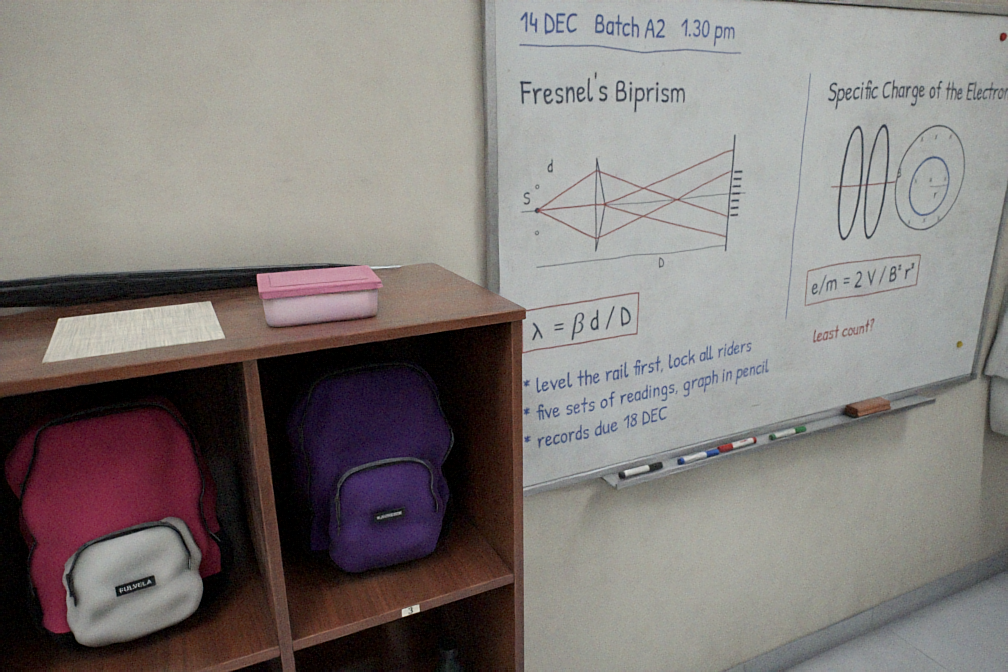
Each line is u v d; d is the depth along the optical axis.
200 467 1.120
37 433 1.011
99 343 0.973
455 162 1.463
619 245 1.674
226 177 1.285
